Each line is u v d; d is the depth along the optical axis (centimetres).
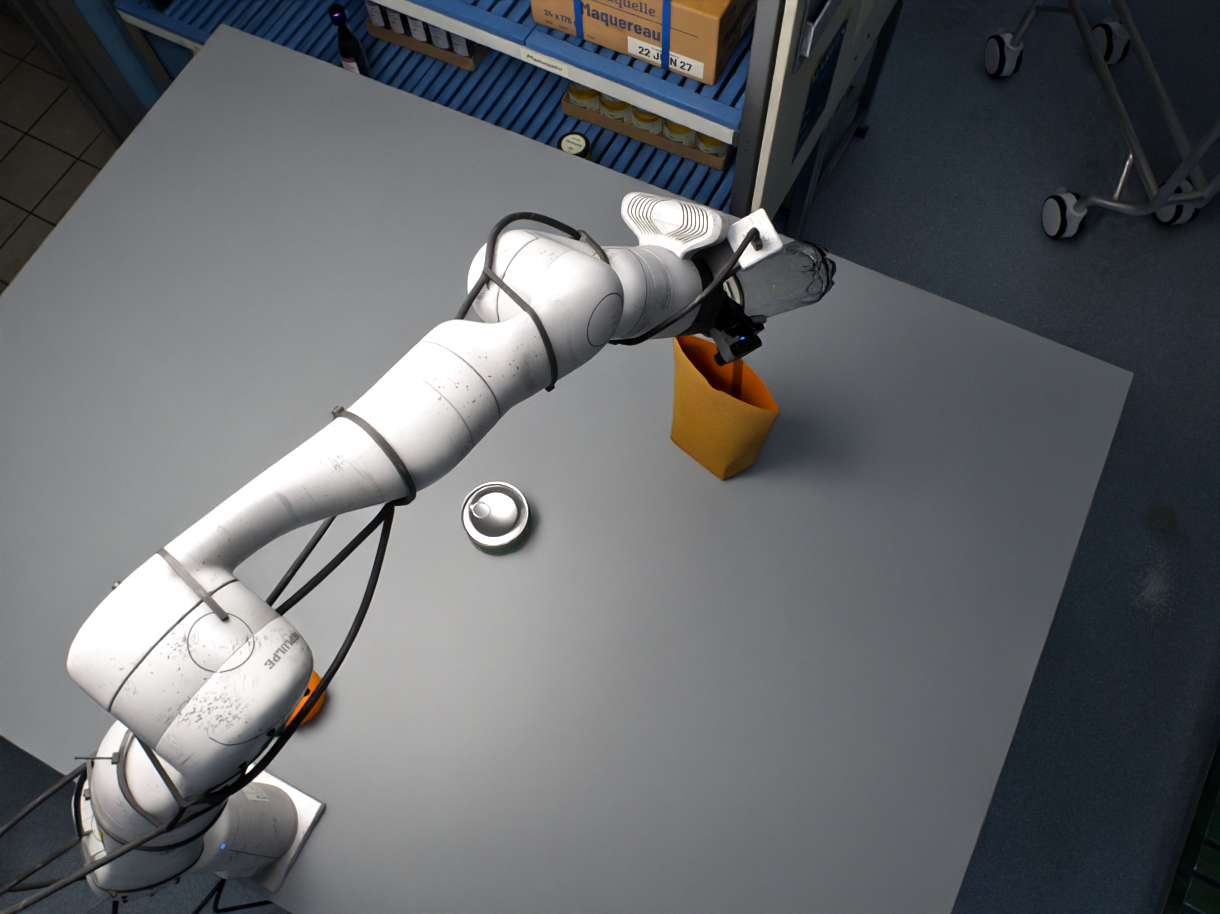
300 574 120.1
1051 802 189.3
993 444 122.9
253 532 51.3
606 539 120.3
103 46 211.4
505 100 188.8
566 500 122.4
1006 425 123.8
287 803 106.5
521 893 105.9
